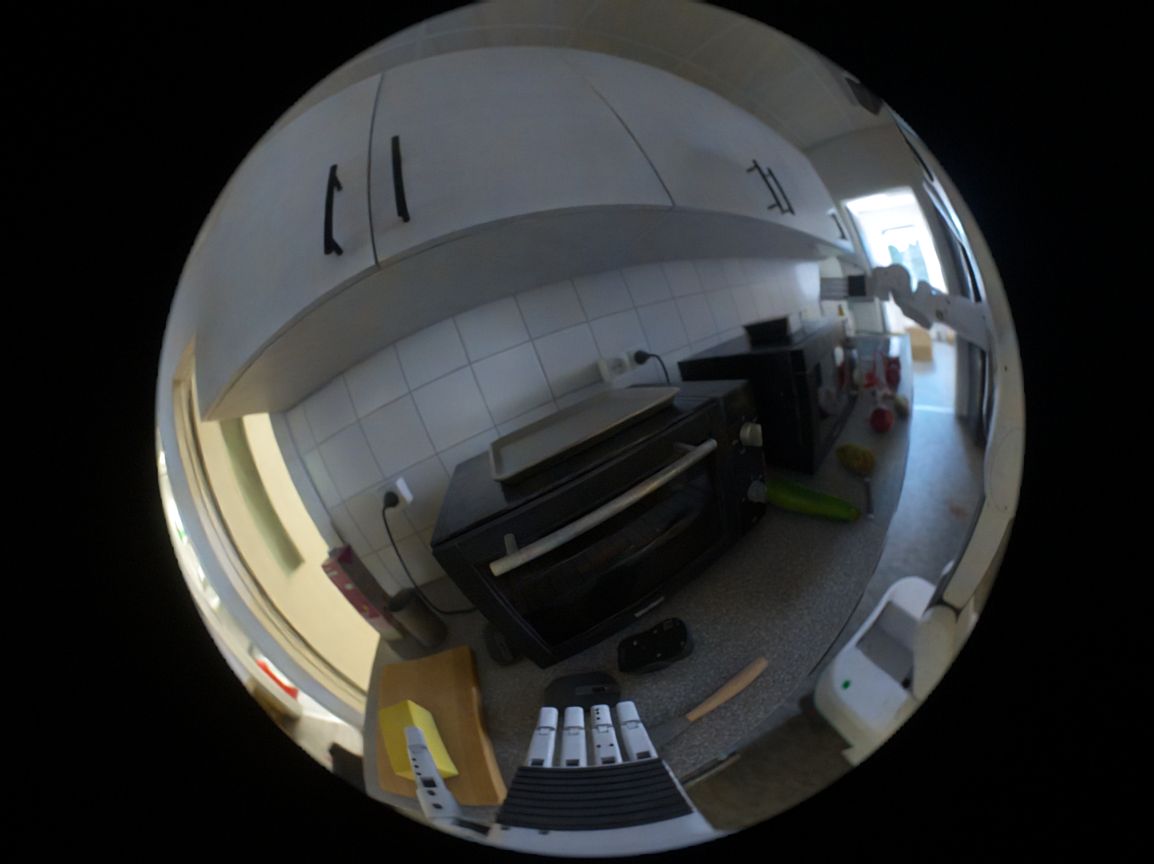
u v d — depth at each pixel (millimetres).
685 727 138
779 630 206
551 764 60
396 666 254
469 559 214
